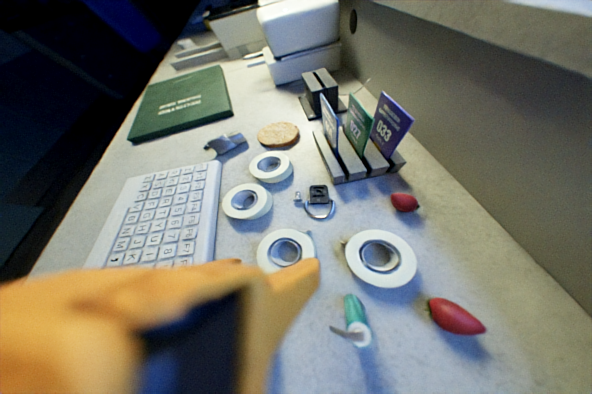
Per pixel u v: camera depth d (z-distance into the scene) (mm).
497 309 116
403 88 197
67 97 1627
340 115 259
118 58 2202
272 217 183
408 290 130
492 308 117
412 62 171
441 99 154
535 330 108
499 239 138
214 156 255
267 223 180
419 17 135
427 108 174
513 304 116
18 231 1058
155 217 191
